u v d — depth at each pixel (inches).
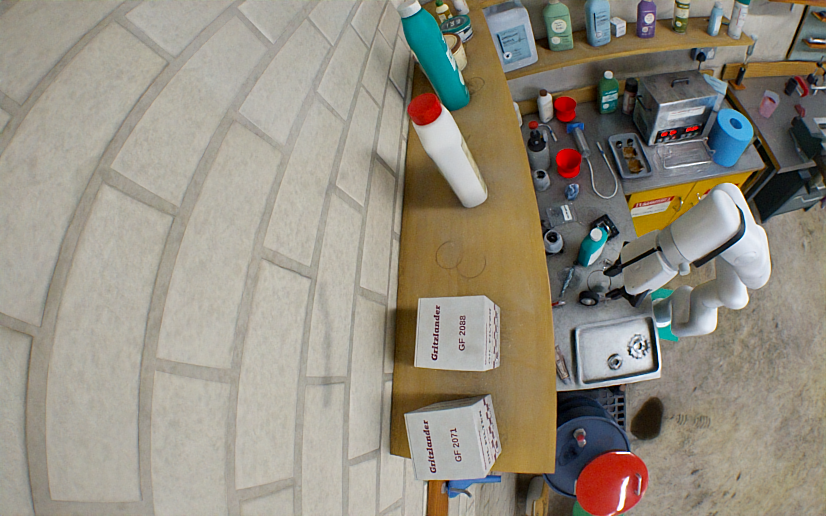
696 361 43.16
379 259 15.93
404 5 14.84
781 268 35.71
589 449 30.62
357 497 9.70
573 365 33.08
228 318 7.28
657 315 32.85
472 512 22.04
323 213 12.47
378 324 14.68
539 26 37.01
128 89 4.64
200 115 7.09
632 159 39.80
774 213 37.46
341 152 14.36
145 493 2.96
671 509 28.75
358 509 9.43
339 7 15.45
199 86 6.99
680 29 25.66
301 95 11.75
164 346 5.17
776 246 38.24
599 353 31.89
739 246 9.35
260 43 9.51
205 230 7.09
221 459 5.42
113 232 4.39
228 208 7.97
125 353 4.08
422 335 11.44
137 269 4.91
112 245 4.33
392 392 14.30
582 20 34.22
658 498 32.30
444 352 10.70
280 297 9.33
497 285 14.30
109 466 2.49
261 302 8.54
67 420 2.07
